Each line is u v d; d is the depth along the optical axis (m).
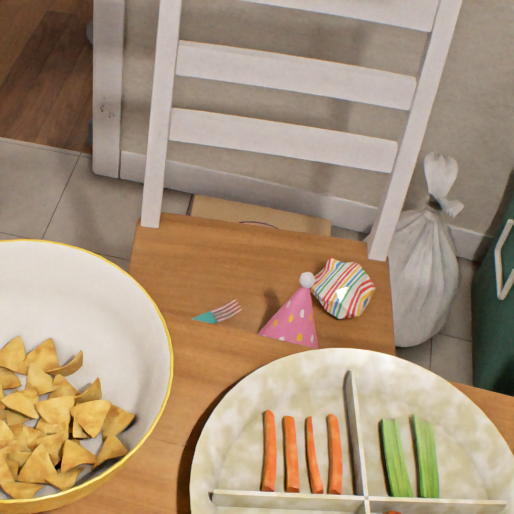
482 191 1.848
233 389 0.820
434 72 1.129
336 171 1.927
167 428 0.830
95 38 1.802
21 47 2.432
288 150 1.267
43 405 0.810
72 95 2.304
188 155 2.010
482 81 1.632
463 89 1.661
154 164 1.306
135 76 1.868
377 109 1.764
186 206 2.067
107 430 0.801
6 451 0.787
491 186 1.829
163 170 1.312
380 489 0.794
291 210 2.046
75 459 0.766
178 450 0.817
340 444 0.810
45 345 0.855
